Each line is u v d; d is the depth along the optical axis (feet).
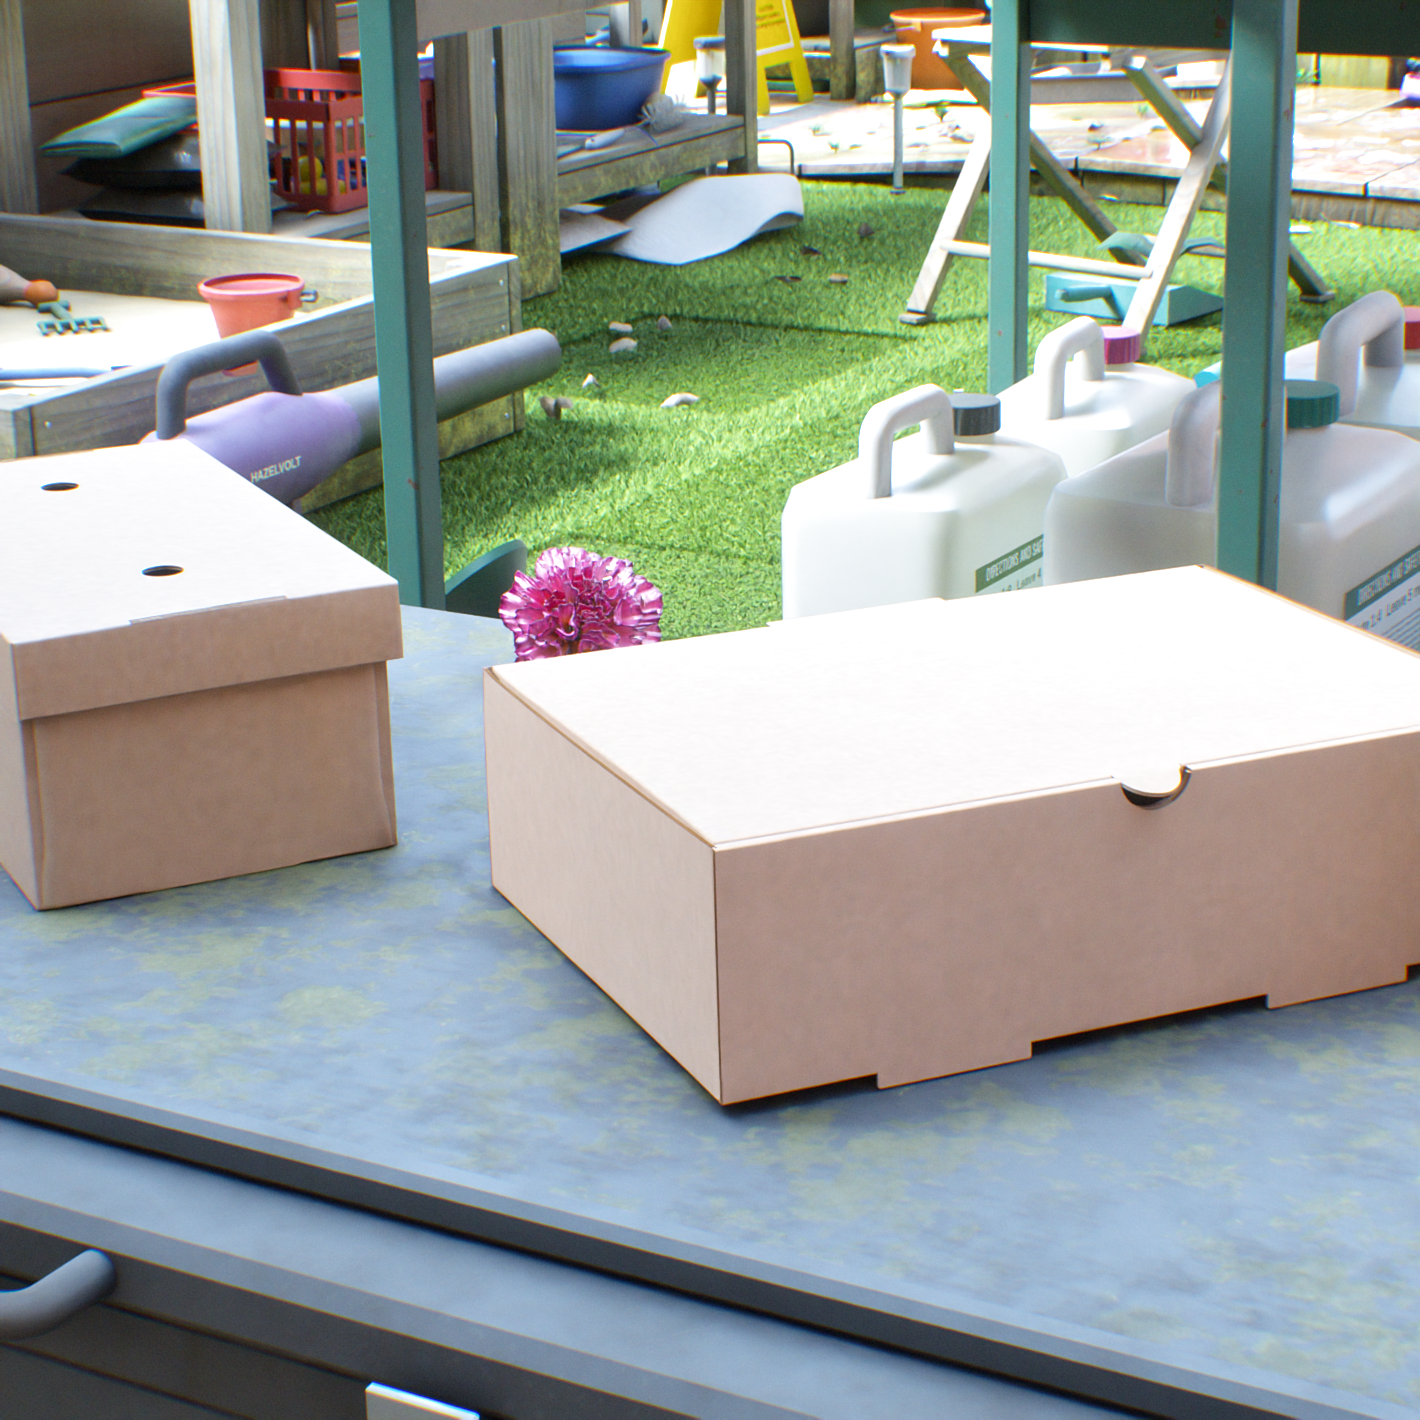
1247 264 4.791
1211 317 16.058
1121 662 3.473
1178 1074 3.091
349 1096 3.081
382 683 3.668
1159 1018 3.220
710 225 18.212
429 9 5.664
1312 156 19.407
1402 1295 2.664
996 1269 2.722
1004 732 3.239
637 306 16.614
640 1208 2.844
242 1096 3.086
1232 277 4.809
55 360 13.215
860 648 3.557
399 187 5.537
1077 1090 3.061
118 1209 2.976
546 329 15.971
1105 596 3.741
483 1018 3.254
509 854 3.522
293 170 15.579
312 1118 3.036
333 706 3.645
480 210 16.214
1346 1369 2.551
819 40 24.796
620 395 14.701
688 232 18.154
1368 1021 3.202
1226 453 4.897
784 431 13.749
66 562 3.728
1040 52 23.636
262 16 16.711
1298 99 22.049
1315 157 19.365
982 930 3.062
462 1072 3.129
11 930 3.511
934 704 3.342
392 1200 2.928
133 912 3.555
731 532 12.238
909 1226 2.800
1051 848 3.067
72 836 3.545
